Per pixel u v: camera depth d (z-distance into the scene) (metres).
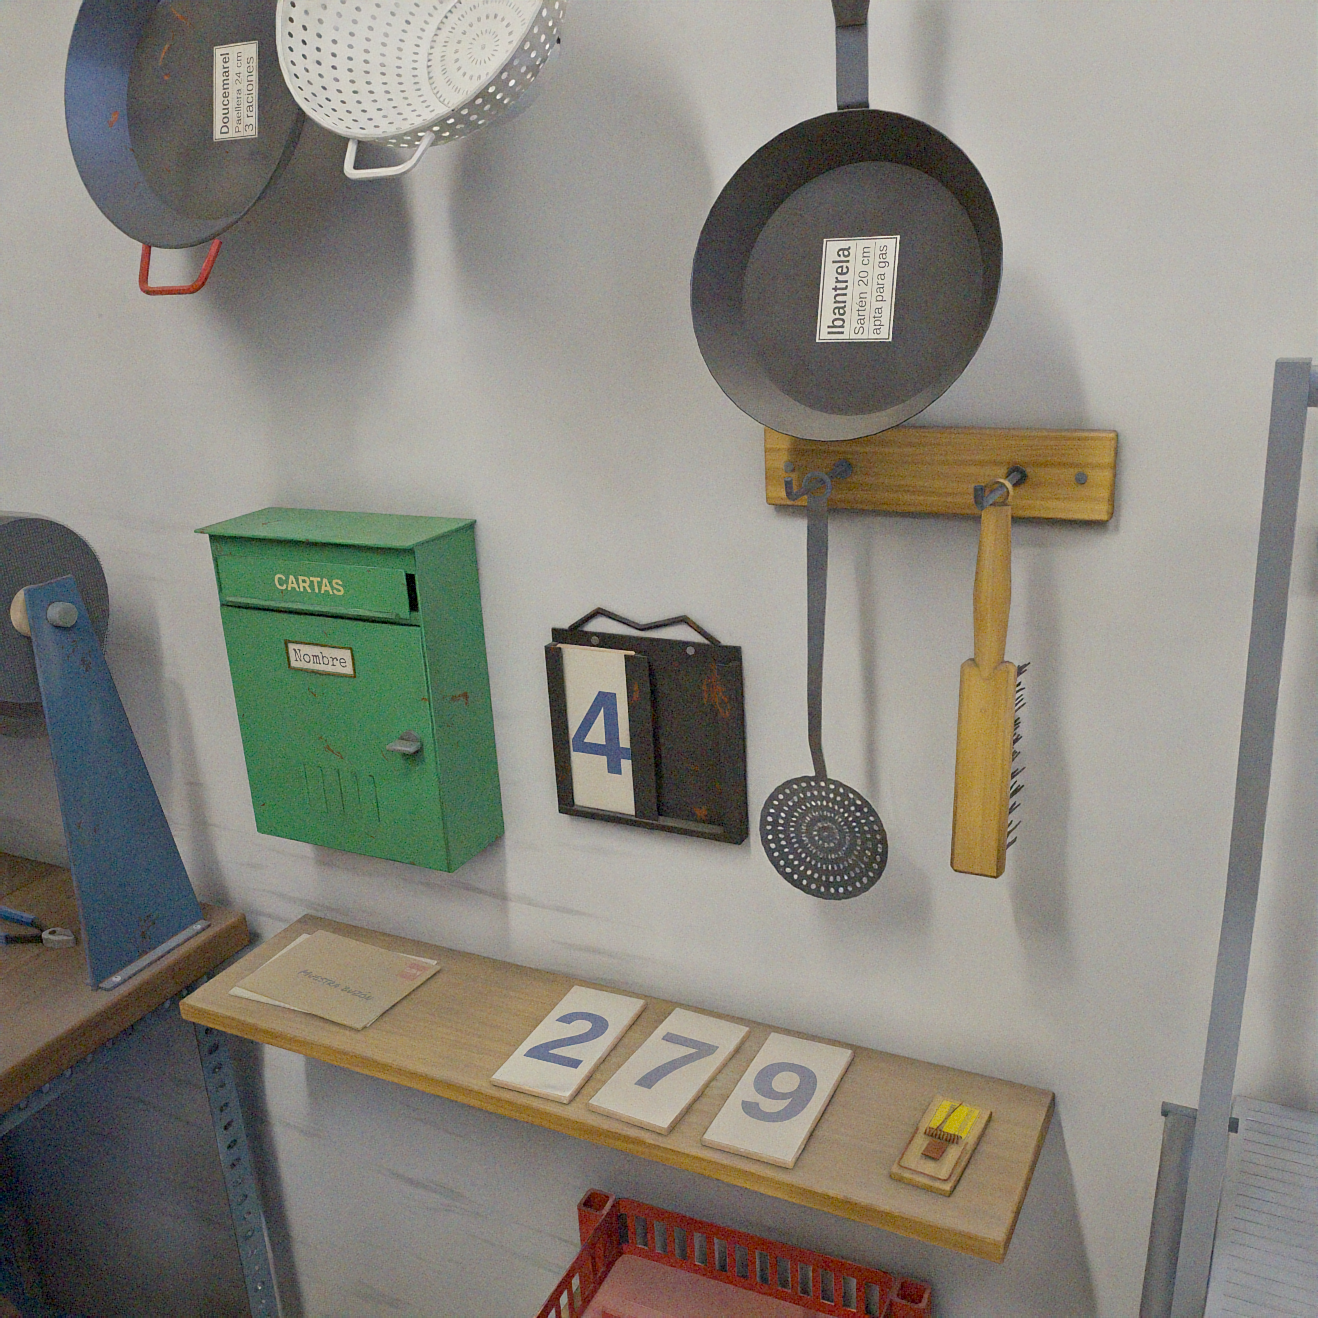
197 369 1.233
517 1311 1.446
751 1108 1.044
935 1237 0.928
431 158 1.051
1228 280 0.821
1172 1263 0.877
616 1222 1.281
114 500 1.339
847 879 1.000
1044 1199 1.091
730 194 0.837
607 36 0.954
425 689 1.109
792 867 1.019
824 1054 1.105
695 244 0.972
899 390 0.826
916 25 0.857
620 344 1.026
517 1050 1.134
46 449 1.361
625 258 1.001
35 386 1.340
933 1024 1.088
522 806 1.217
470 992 1.237
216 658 1.342
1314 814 0.897
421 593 1.086
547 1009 1.203
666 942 1.189
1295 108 0.777
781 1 0.891
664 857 1.161
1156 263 0.836
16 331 1.328
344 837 1.209
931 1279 1.171
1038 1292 1.123
